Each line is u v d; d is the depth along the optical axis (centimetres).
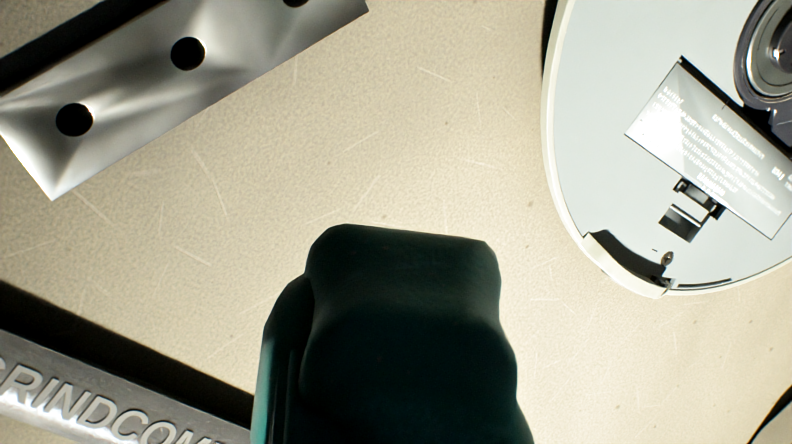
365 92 18.0
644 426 27.7
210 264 18.2
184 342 18.8
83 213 16.5
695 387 28.0
